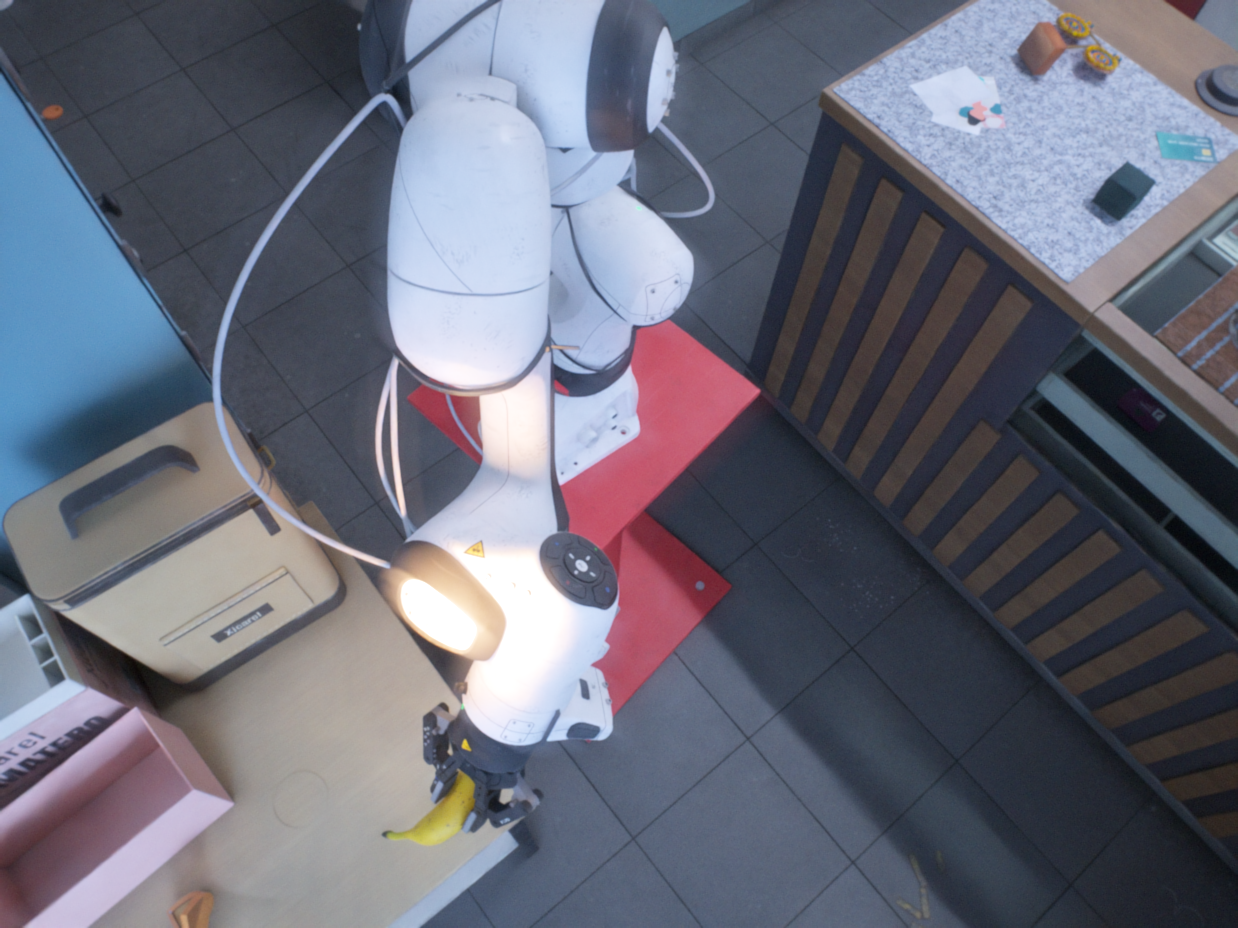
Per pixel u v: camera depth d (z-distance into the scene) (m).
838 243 1.624
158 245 2.403
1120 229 1.320
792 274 1.789
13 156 0.716
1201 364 1.221
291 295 2.345
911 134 1.388
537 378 0.710
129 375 0.964
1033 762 1.894
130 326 0.917
